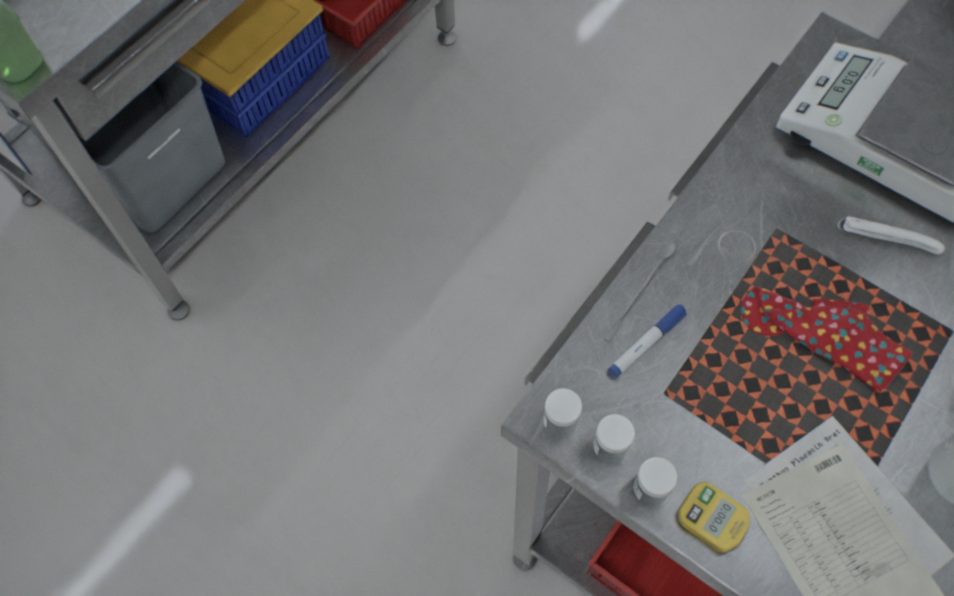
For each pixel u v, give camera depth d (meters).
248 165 2.118
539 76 2.466
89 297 2.203
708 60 2.476
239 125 2.140
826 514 1.124
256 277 2.216
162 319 2.172
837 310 1.240
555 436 1.179
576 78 2.460
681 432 1.177
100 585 1.902
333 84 2.217
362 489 1.978
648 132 2.376
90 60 1.515
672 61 2.477
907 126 1.284
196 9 1.612
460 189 2.313
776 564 1.101
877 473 1.145
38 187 2.105
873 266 1.277
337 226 2.274
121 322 2.171
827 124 1.317
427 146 2.374
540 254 2.223
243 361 2.118
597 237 2.240
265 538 1.936
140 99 2.049
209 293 2.200
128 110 2.037
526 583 1.882
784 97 1.410
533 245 2.235
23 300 2.204
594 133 2.379
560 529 1.728
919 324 1.234
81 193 2.094
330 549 1.923
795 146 1.369
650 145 2.357
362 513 1.955
